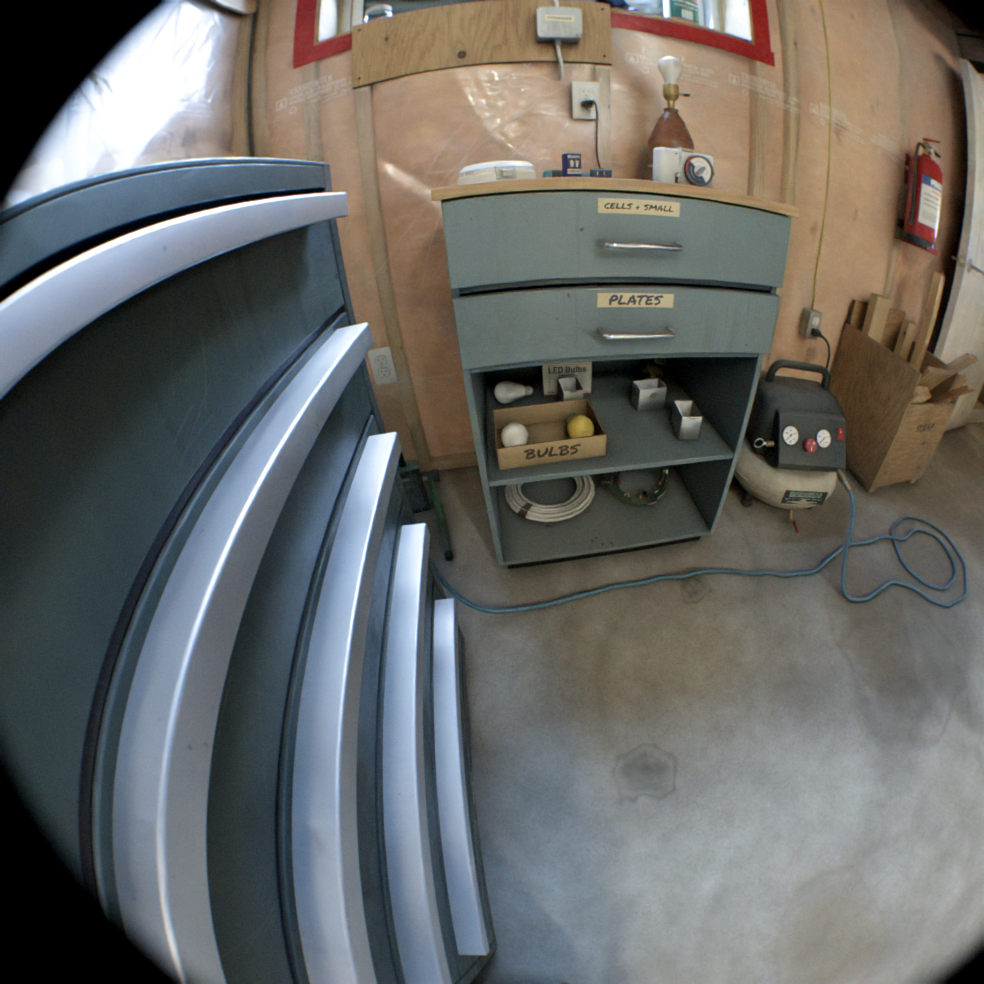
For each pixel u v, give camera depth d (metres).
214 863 0.065
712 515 1.026
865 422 1.177
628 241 0.531
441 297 0.997
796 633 0.856
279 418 0.207
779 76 0.610
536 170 0.817
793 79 0.589
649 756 0.676
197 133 0.332
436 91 0.605
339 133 0.622
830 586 0.949
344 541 0.305
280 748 0.163
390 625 0.403
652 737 0.707
